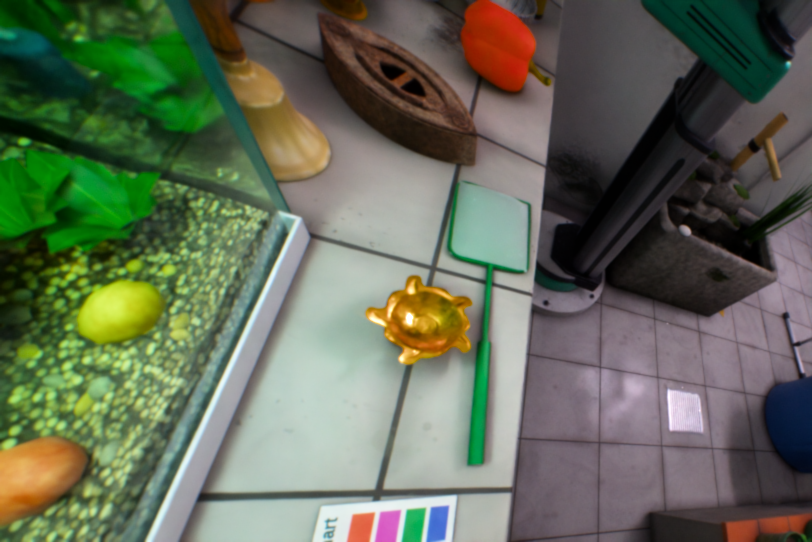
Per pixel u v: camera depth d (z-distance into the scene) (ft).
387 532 0.743
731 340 5.903
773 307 7.075
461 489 0.853
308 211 0.879
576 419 3.833
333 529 0.700
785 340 6.884
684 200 4.132
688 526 3.336
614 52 3.111
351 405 0.792
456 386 0.928
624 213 3.029
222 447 0.663
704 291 4.937
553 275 3.818
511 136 1.346
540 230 3.891
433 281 0.990
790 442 5.238
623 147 4.020
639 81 3.341
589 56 3.141
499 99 1.380
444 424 0.881
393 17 1.234
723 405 5.228
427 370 0.903
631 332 4.721
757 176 4.411
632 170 2.898
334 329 0.824
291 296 0.801
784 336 6.916
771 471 5.308
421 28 1.286
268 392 0.724
